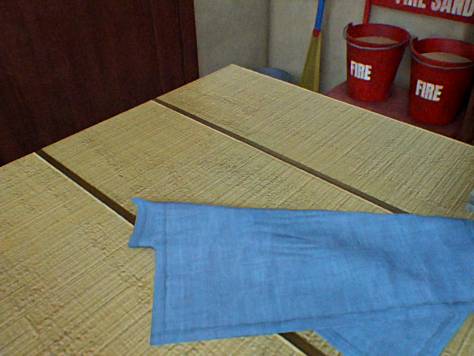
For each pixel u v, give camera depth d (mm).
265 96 641
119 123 583
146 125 577
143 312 340
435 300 340
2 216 434
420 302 338
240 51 2227
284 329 324
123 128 572
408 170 486
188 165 501
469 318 331
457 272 364
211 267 373
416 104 1663
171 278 365
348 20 1983
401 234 399
